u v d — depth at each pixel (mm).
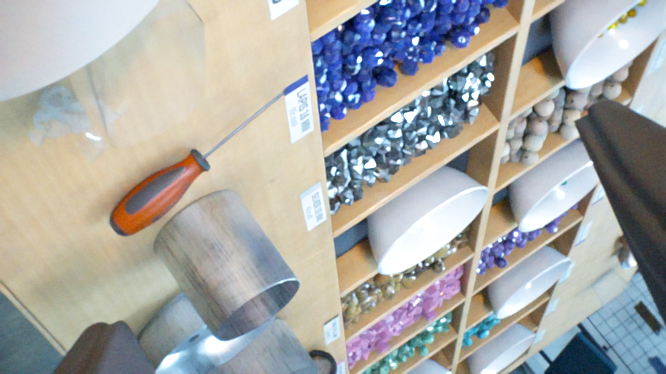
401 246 1350
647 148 70
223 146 890
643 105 1506
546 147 1434
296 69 862
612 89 1370
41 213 806
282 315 1304
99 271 934
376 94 1034
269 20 784
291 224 1102
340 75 952
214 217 930
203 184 921
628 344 8194
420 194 1249
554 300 2223
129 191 857
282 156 968
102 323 87
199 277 921
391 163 1187
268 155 951
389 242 1251
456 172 1279
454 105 1174
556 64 1255
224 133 874
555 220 1797
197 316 1059
